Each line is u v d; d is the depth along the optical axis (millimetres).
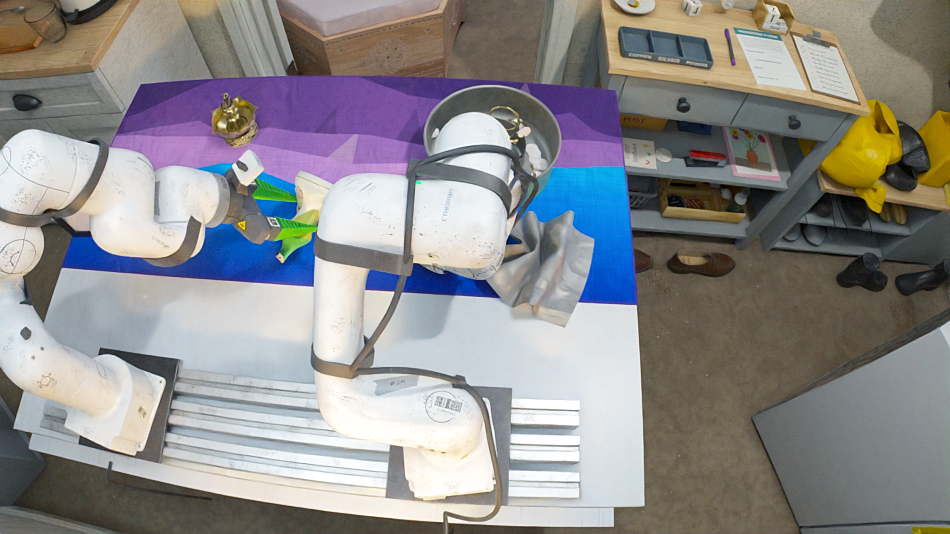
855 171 1331
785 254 1857
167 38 1302
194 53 1468
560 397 851
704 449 1544
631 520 1450
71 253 931
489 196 470
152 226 561
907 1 1144
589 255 961
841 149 1347
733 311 1750
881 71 1385
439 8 1845
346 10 1735
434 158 474
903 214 1644
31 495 1364
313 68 1979
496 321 904
